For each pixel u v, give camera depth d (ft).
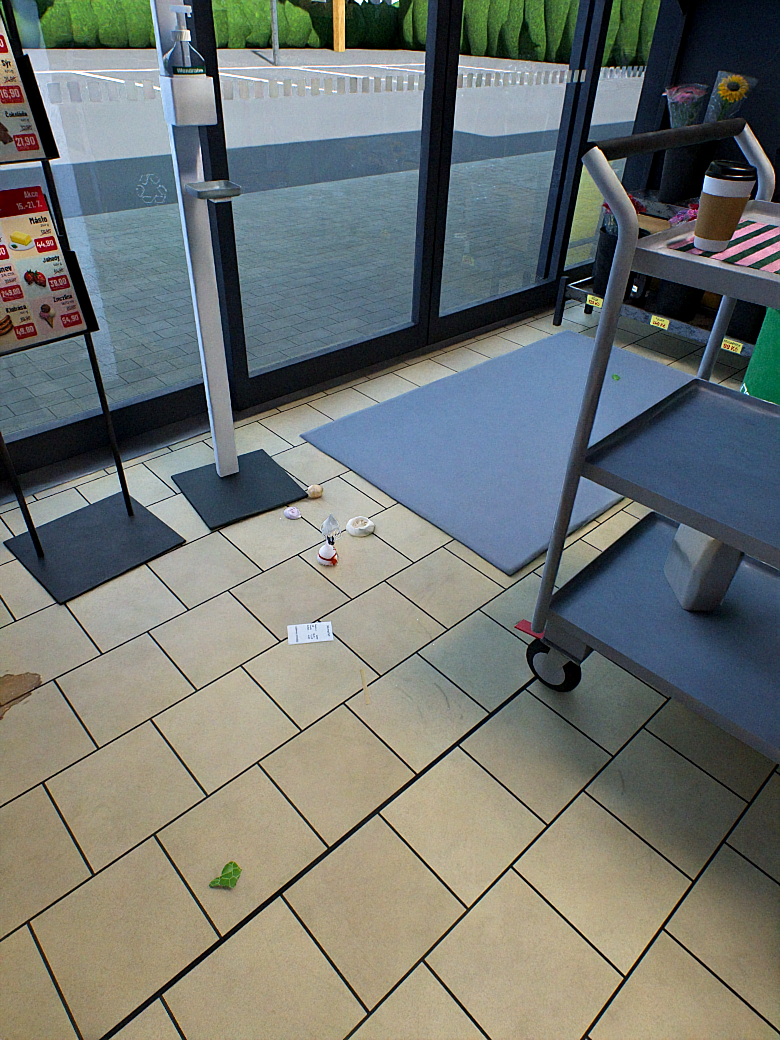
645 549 4.817
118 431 7.049
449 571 5.650
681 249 3.142
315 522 6.126
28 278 4.492
